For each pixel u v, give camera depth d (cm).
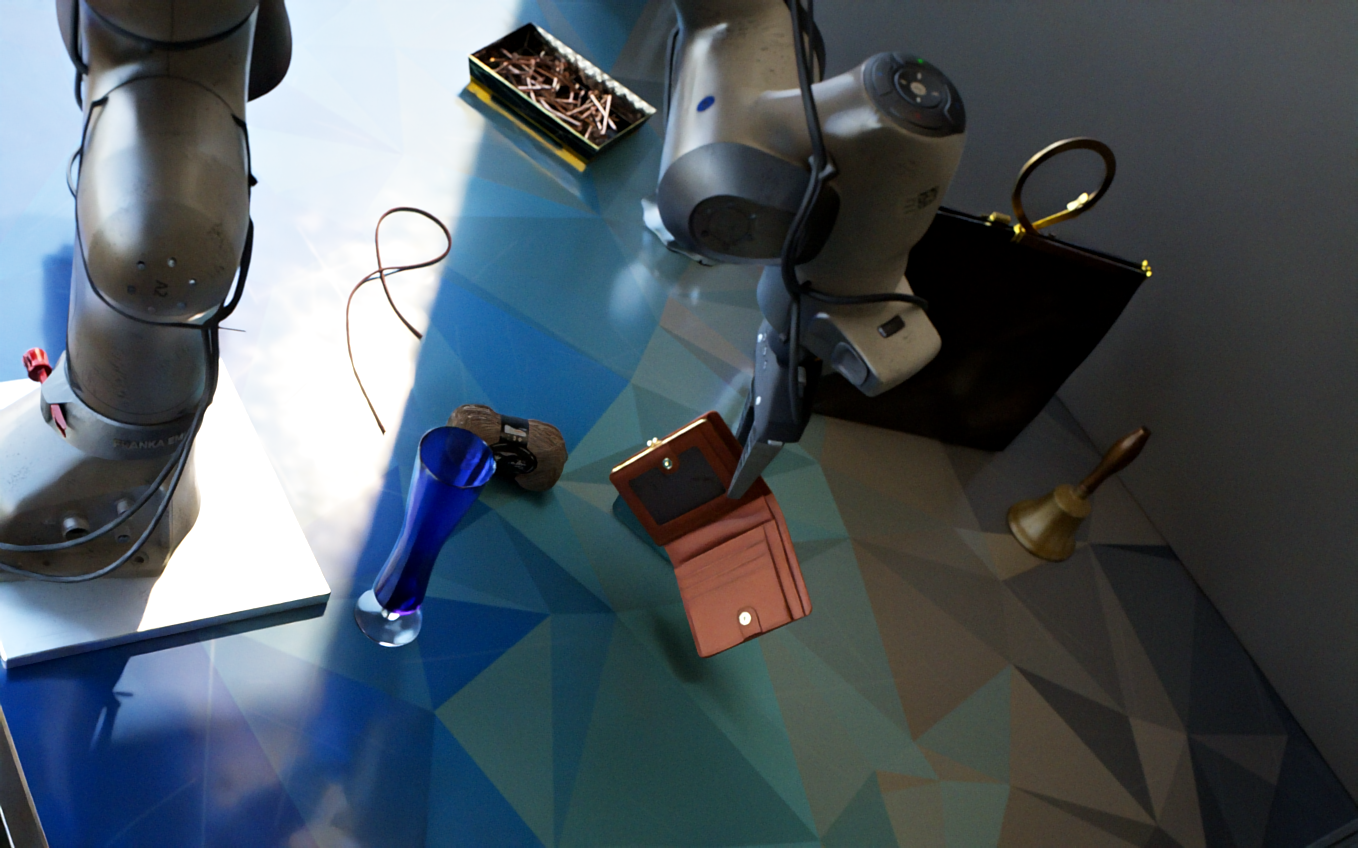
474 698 114.6
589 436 132.2
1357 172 116.7
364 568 118.7
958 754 123.2
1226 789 128.6
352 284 135.4
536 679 116.9
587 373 136.4
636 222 149.9
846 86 76.6
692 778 115.5
